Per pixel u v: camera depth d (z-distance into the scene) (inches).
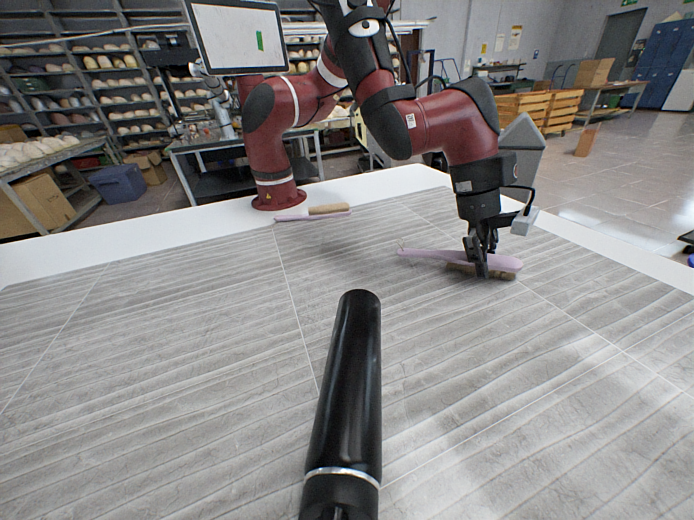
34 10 166.88
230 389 14.70
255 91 28.33
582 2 301.83
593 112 226.72
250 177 134.33
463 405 13.08
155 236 31.99
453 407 13.04
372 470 8.82
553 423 12.14
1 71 173.81
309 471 8.94
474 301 18.93
